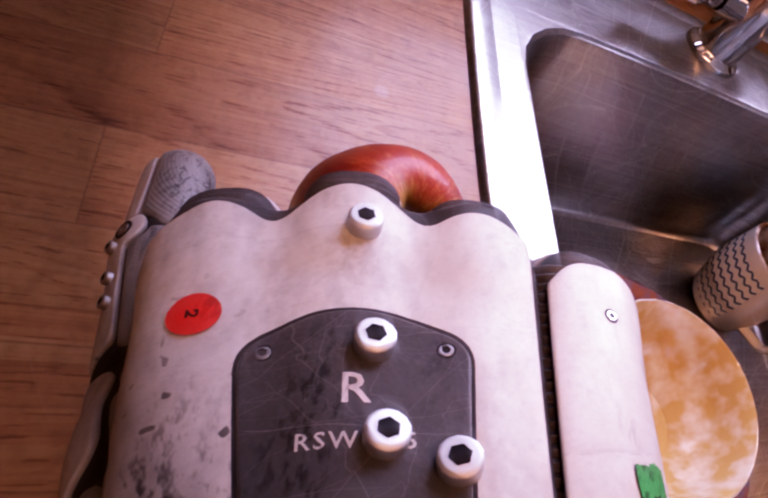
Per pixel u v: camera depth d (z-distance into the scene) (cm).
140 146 18.7
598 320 9.1
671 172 56.0
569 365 8.3
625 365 8.8
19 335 13.9
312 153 23.3
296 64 25.0
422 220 9.8
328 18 27.5
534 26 37.7
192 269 7.4
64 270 15.4
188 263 7.5
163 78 20.5
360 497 5.8
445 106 29.5
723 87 50.1
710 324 60.7
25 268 14.7
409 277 8.6
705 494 40.8
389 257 8.7
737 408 46.9
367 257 8.4
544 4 39.8
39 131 16.7
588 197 55.8
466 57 32.4
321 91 25.1
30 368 13.7
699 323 48.0
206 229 8.0
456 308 8.4
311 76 25.2
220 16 23.5
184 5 22.6
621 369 8.7
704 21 56.1
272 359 6.8
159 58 20.8
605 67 43.5
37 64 17.6
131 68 19.8
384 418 6.3
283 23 25.6
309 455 6.0
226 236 8.0
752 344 58.6
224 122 21.4
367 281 8.2
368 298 7.9
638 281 57.6
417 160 18.8
